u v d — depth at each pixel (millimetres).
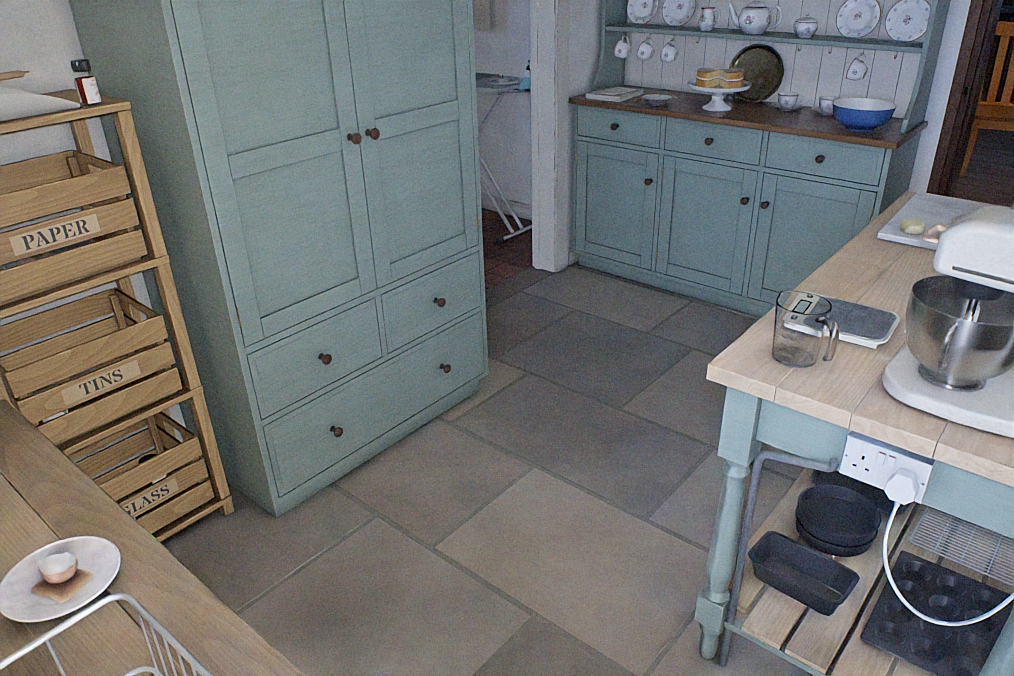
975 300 1277
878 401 1354
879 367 1458
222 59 1782
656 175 3581
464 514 2395
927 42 2837
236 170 1889
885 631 1741
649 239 3748
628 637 1960
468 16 2344
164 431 2420
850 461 1384
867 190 2985
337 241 2218
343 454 2490
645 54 3623
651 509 2397
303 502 2463
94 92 1749
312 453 2378
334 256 2226
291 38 1906
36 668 829
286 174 2015
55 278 1802
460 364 2833
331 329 2288
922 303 1271
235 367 2103
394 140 2272
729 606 1780
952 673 1609
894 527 2048
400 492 2497
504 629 1993
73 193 1778
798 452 1492
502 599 2085
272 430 2225
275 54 1885
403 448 2711
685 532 2298
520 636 1972
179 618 890
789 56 3384
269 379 2161
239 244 1958
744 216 3368
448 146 2457
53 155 1980
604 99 3627
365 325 2394
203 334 2161
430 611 2052
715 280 3593
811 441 1463
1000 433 1242
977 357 1231
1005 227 1164
